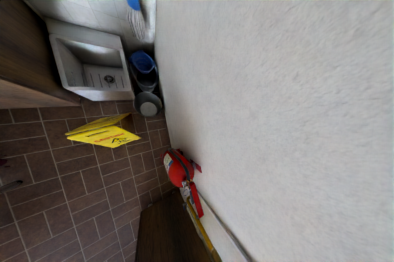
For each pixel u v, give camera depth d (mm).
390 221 90
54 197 770
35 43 527
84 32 675
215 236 477
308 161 131
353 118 96
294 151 142
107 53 789
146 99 1055
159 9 586
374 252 100
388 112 82
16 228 680
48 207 753
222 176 323
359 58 88
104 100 928
